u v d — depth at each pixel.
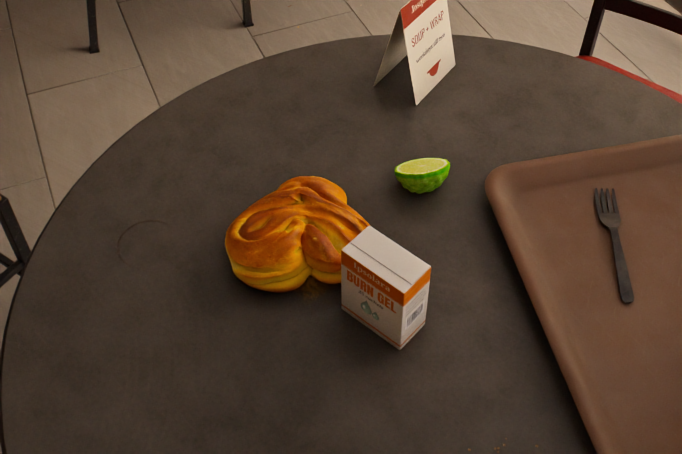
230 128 1.007
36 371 0.714
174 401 0.714
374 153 1.002
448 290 0.853
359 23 2.433
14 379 0.703
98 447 0.666
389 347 0.790
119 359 0.739
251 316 0.799
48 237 0.840
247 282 0.810
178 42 2.275
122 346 0.751
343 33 2.387
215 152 0.972
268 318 0.800
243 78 1.083
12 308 0.764
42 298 0.779
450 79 1.127
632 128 1.085
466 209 0.946
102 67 2.154
